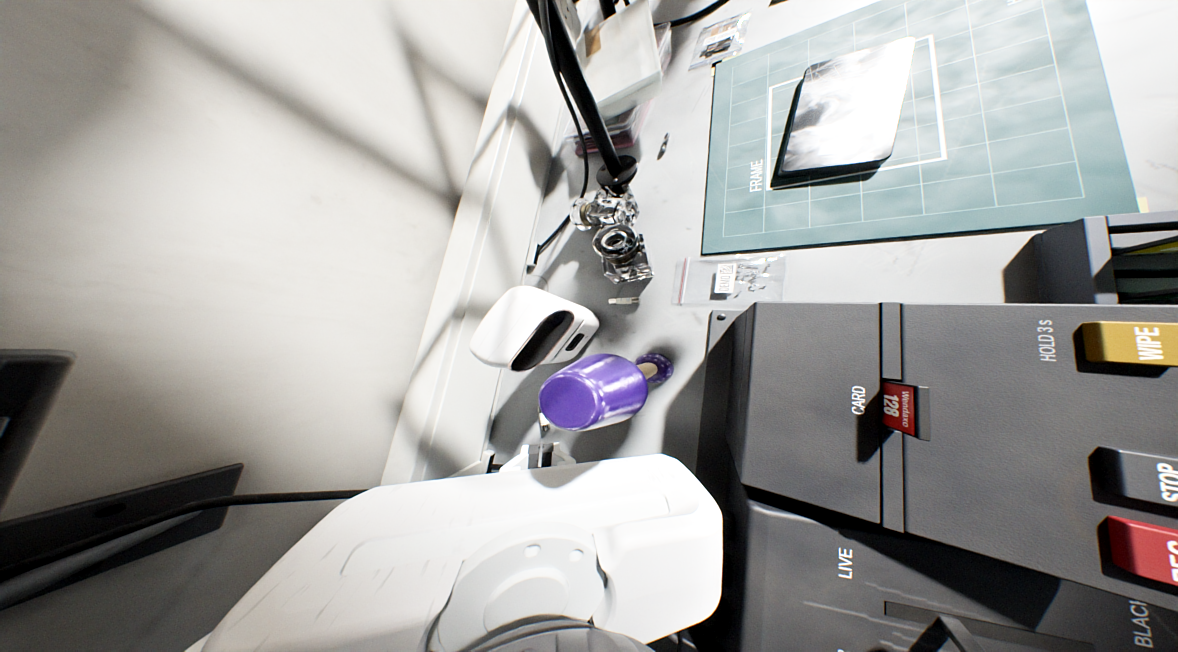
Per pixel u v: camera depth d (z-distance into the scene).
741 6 0.274
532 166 0.314
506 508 0.112
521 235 0.308
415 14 0.233
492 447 0.293
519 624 0.081
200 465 0.153
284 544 0.190
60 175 0.113
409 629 0.068
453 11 0.265
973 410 0.096
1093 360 0.086
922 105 0.185
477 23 0.291
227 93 0.149
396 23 0.221
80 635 0.127
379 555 0.089
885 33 0.205
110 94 0.121
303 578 0.078
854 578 0.110
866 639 0.106
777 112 0.229
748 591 0.116
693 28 0.296
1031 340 0.094
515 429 0.284
